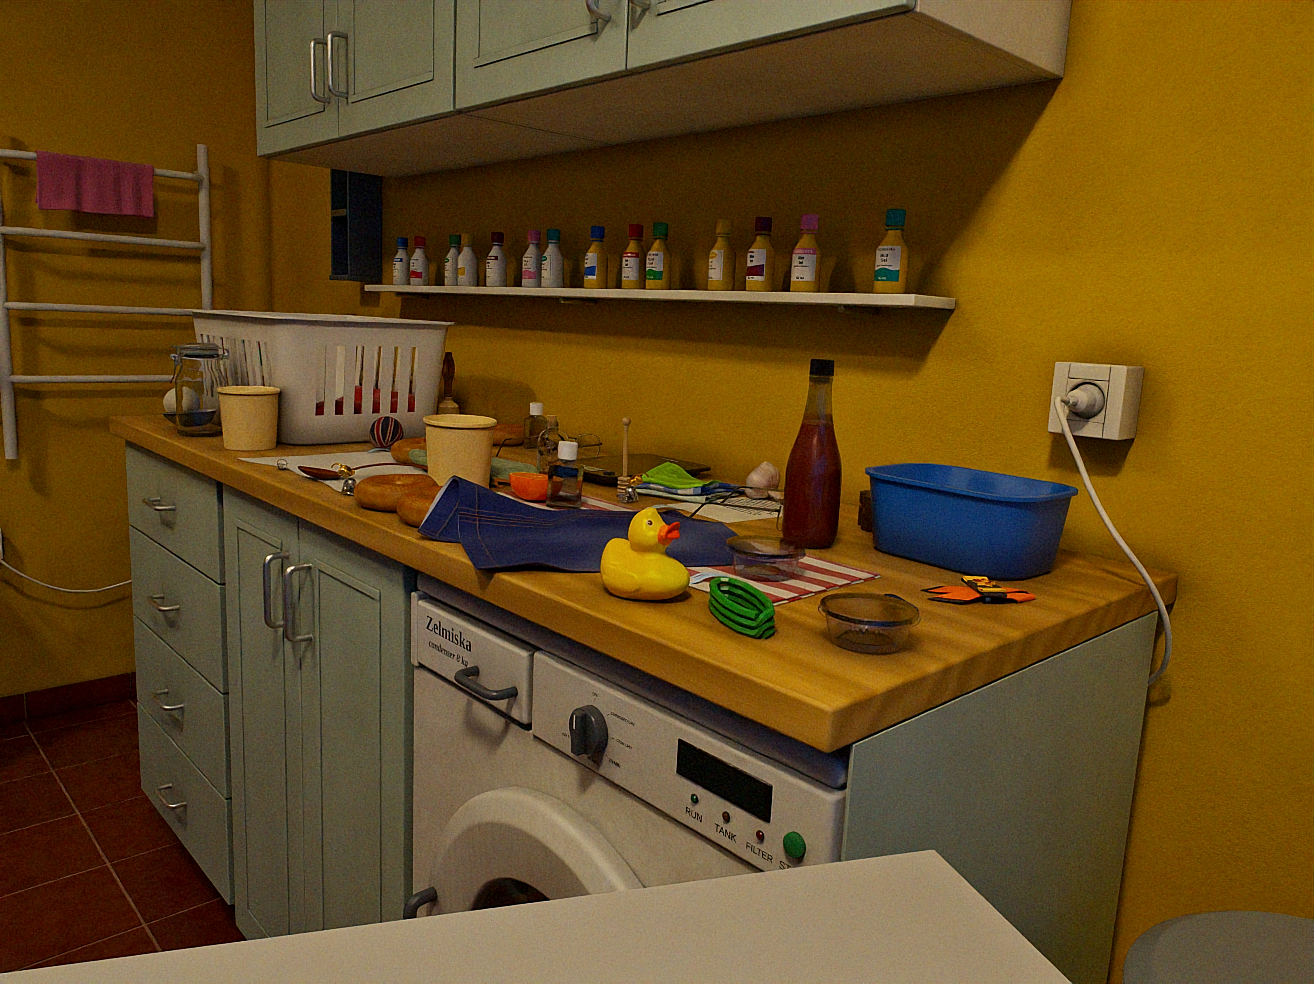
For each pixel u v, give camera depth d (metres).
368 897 1.241
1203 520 1.029
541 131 1.580
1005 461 1.189
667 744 0.784
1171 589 1.039
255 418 1.569
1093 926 1.037
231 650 1.556
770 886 0.505
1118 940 1.133
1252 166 0.969
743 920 0.475
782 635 0.773
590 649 0.867
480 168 1.988
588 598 0.848
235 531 1.491
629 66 1.163
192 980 0.415
